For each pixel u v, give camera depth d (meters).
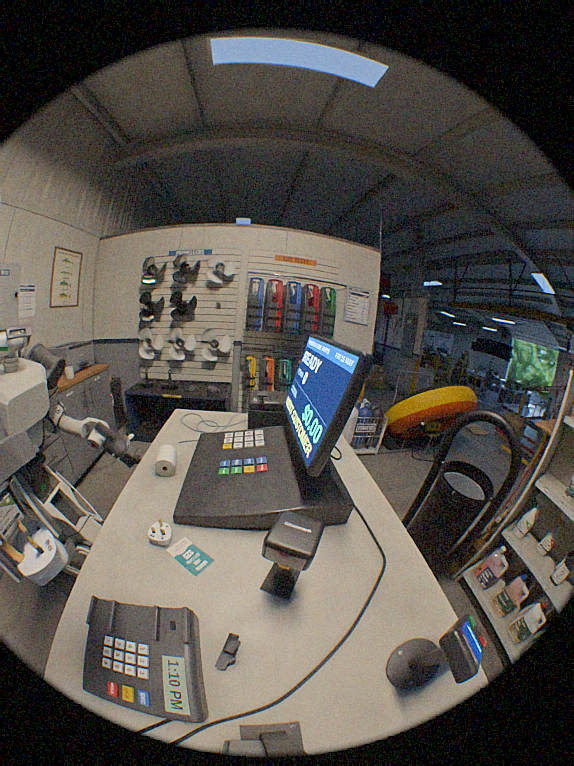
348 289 2.300
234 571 0.329
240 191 3.305
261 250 2.101
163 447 0.597
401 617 0.205
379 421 2.287
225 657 0.147
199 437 0.734
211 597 0.267
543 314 2.268
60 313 1.519
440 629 0.147
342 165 2.185
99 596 0.194
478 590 0.539
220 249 2.042
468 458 2.266
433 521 0.801
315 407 0.474
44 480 0.480
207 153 1.838
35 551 0.070
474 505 0.621
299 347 2.470
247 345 2.419
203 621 0.218
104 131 0.728
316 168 2.421
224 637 0.195
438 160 1.265
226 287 2.202
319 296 1.969
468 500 0.638
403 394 4.766
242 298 2.266
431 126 0.688
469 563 0.725
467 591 0.624
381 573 0.309
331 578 0.319
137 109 0.639
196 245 2.015
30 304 1.062
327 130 1.419
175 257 2.018
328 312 1.901
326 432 0.393
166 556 0.331
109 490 1.465
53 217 0.918
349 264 2.203
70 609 0.137
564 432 0.438
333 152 1.569
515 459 0.520
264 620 0.234
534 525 0.487
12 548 0.052
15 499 0.713
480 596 0.491
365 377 0.352
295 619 0.237
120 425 2.422
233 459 0.606
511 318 5.533
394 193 2.666
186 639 0.144
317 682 0.114
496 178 0.856
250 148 1.908
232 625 0.219
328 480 0.511
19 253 0.730
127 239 1.867
